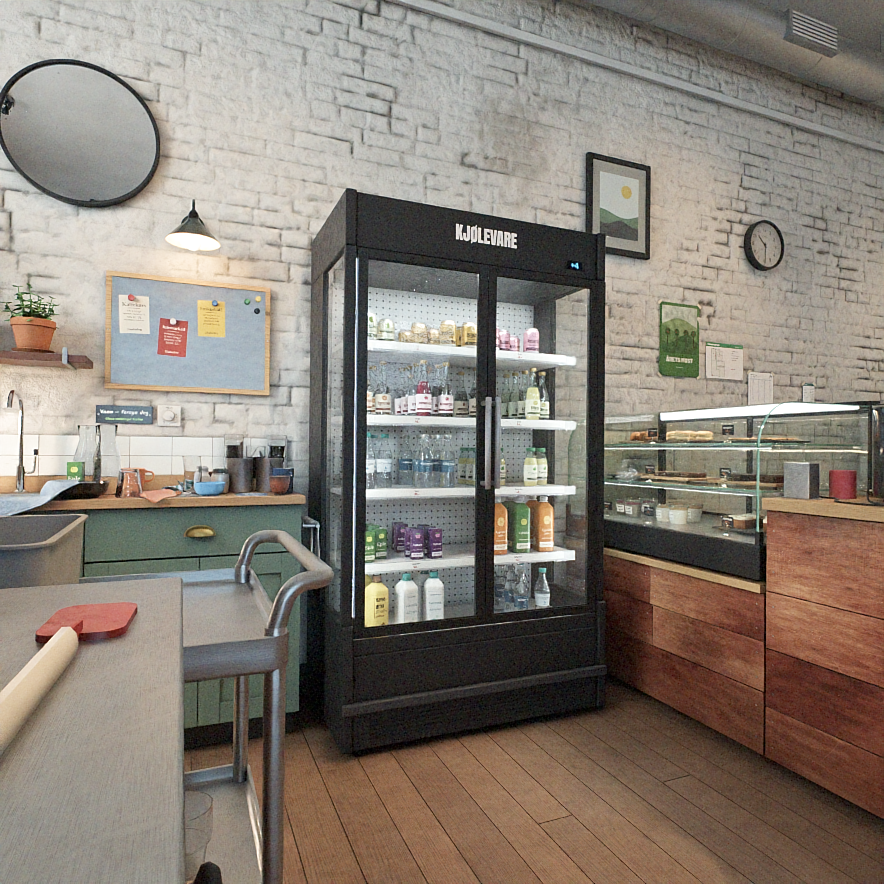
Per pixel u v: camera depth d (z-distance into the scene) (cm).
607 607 292.0
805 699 199.2
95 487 204.6
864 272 423.4
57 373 236.3
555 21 325.6
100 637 39.9
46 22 234.9
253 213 265.1
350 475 214.3
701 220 365.1
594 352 254.1
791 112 395.1
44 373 234.7
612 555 285.6
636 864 161.2
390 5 289.3
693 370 361.1
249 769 107.2
